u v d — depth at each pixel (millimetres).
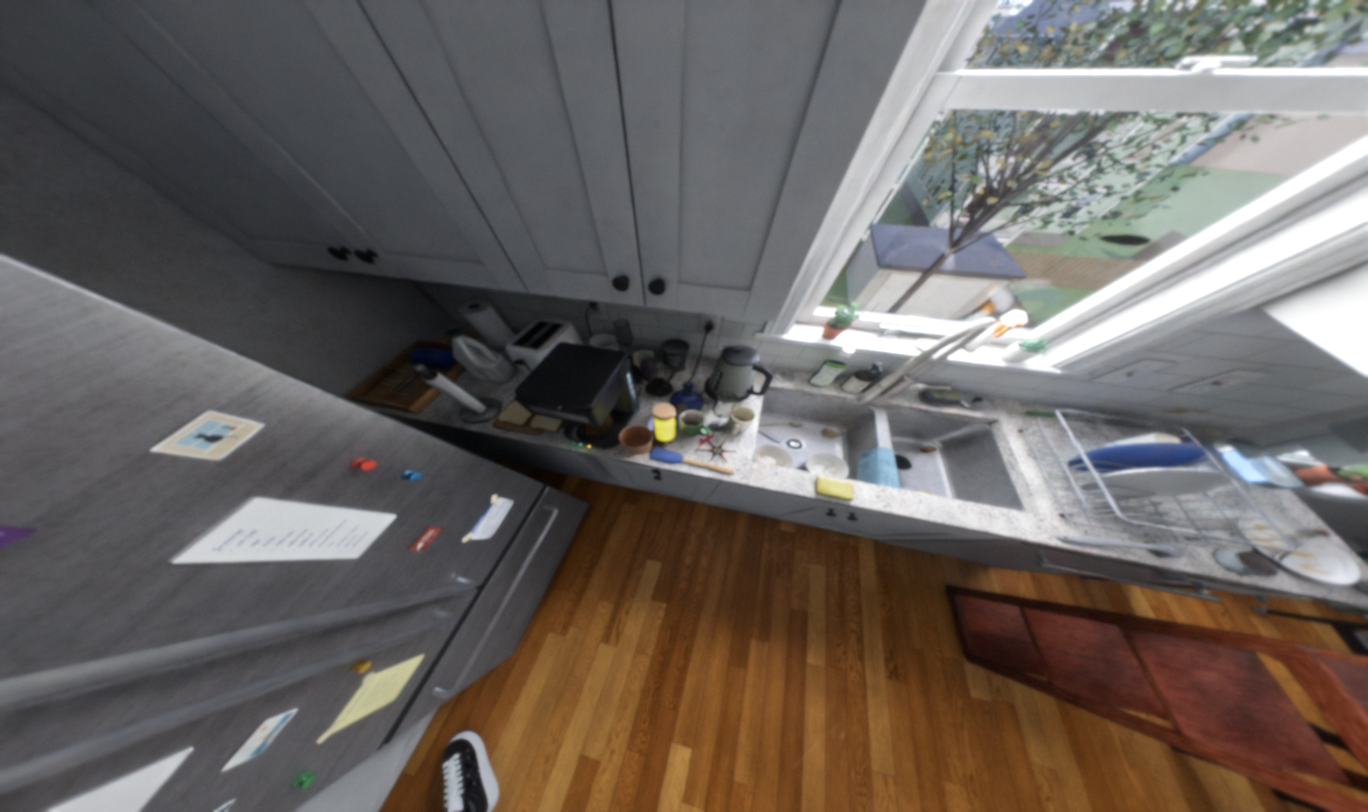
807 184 355
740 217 411
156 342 253
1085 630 1047
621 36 279
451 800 928
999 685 1176
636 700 1162
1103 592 1366
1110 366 786
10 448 212
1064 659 999
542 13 280
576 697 1169
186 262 649
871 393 815
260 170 501
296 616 414
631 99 318
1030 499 791
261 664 392
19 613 232
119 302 235
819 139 316
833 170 337
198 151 500
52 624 246
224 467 311
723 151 348
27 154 486
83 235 543
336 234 603
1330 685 566
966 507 769
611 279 557
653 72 296
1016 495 830
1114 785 1017
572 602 1367
